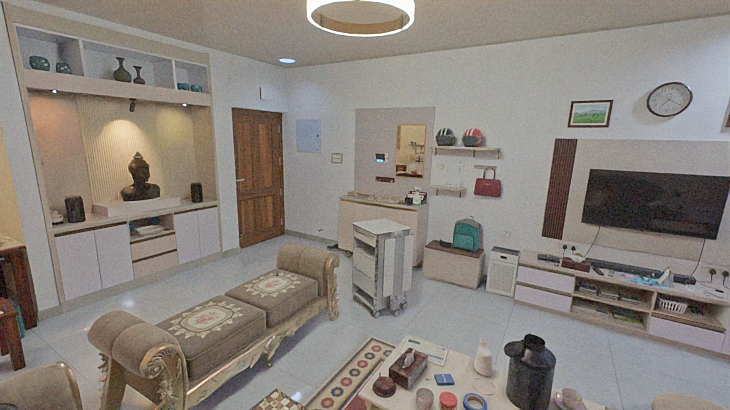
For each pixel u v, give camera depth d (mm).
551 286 3309
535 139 3550
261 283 2806
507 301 3611
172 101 3773
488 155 3825
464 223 3850
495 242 3945
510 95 3607
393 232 3030
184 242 4106
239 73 4490
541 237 3675
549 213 3571
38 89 2991
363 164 4717
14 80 2736
